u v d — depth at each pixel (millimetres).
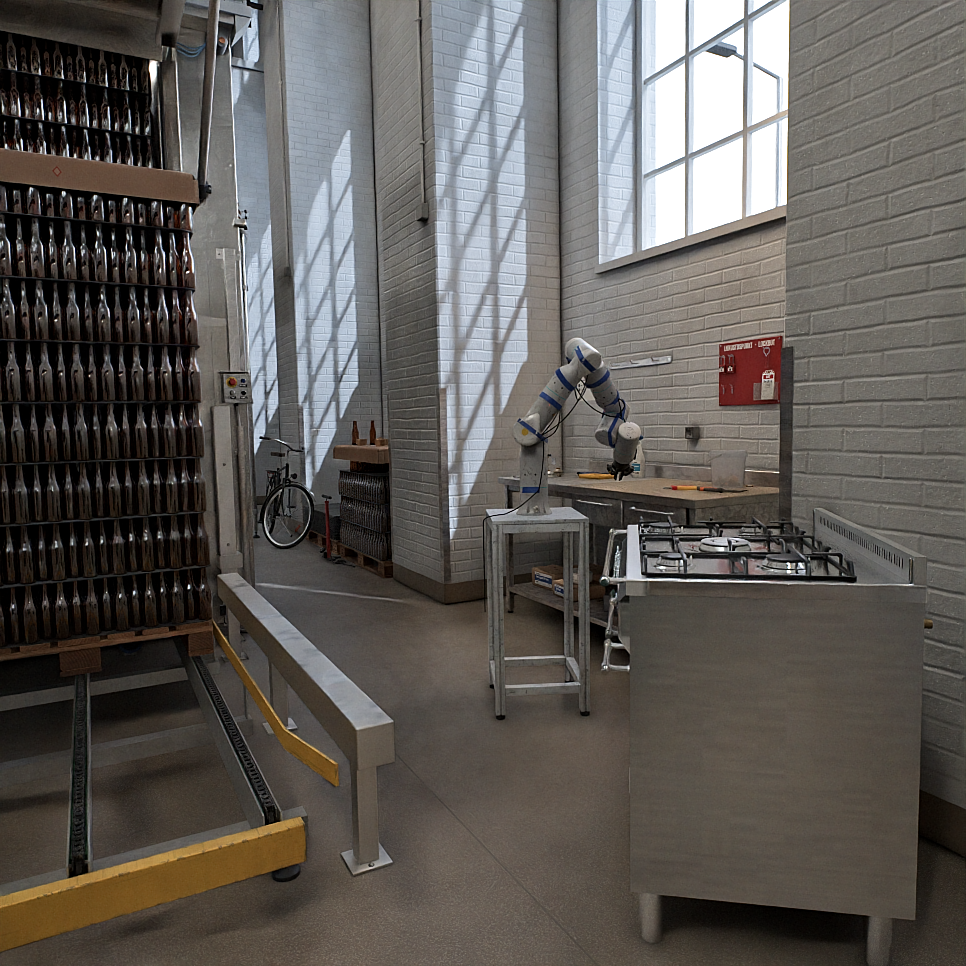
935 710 2156
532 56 5206
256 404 11866
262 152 11659
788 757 1668
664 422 4552
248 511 4490
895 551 1698
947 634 2113
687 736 1707
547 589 4775
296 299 8295
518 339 5301
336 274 8490
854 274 2302
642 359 4690
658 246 4459
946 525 2098
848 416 2348
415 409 5422
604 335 5024
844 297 2337
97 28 3969
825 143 2364
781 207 3670
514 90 5156
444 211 4967
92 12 3954
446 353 5042
